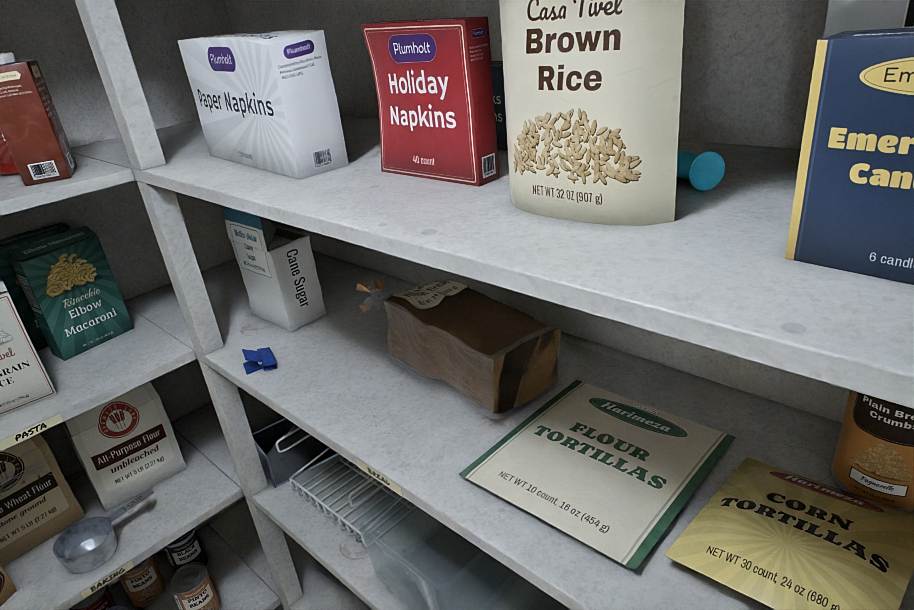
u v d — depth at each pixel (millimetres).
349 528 1093
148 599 1371
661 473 675
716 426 753
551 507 644
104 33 827
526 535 634
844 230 383
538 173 524
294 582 1328
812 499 597
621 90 459
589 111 474
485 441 773
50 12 1092
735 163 627
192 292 1004
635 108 459
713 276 406
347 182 720
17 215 1131
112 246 1261
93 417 1137
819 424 737
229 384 1095
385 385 910
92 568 1065
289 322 1085
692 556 559
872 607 489
